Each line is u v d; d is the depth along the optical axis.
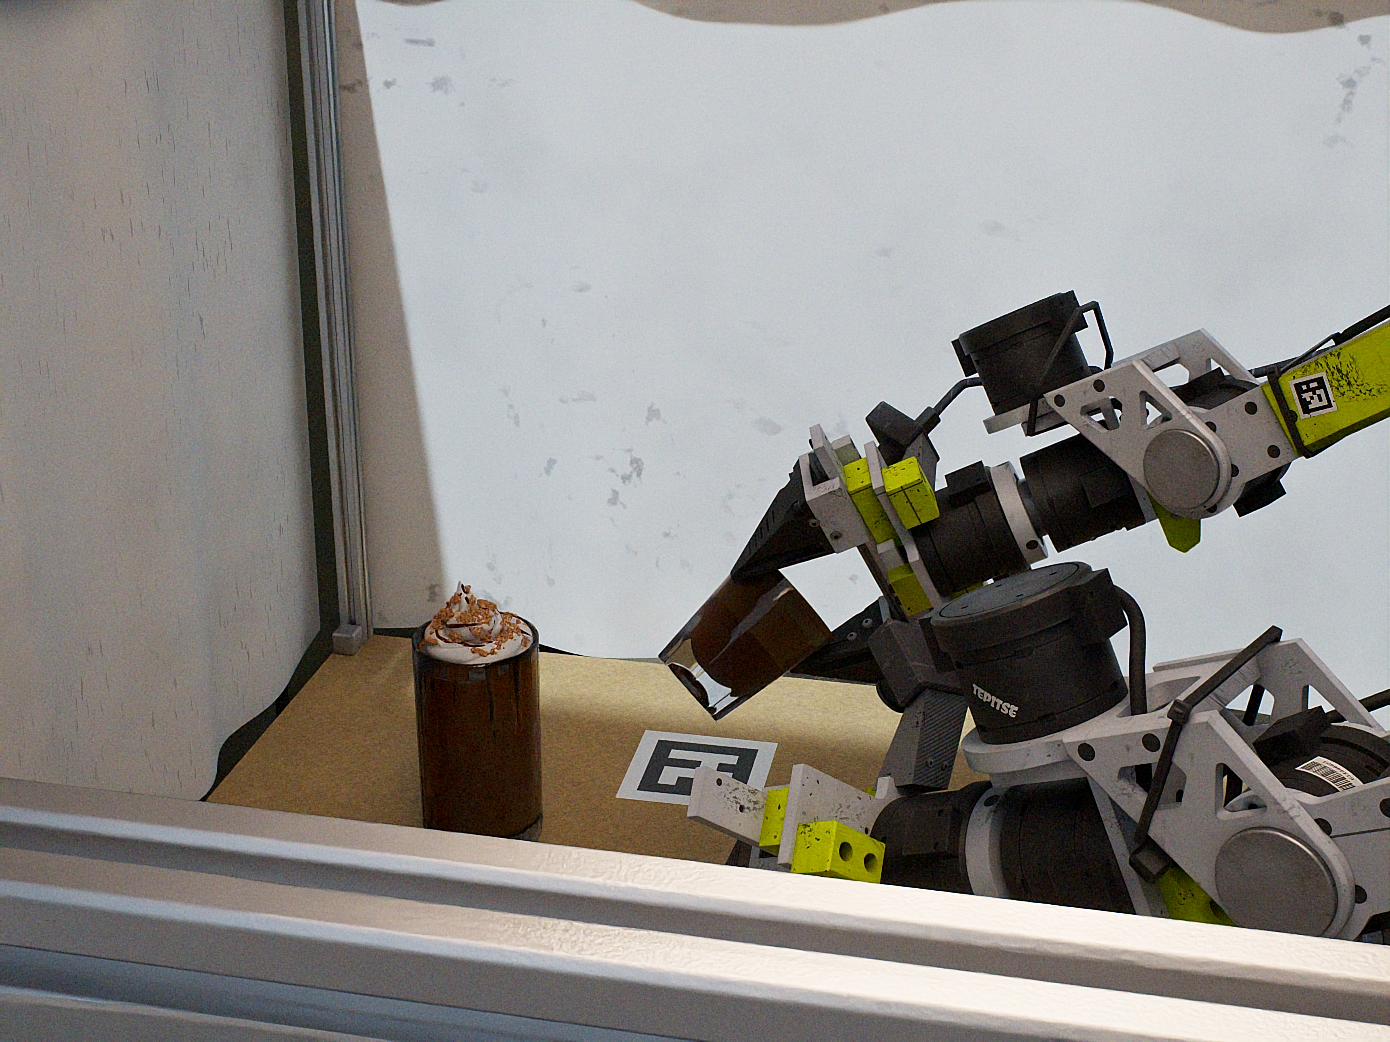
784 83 1.363
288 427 1.463
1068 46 1.301
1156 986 0.181
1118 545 1.422
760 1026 0.176
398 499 1.544
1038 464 1.074
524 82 1.389
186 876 0.191
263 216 1.382
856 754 1.400
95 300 1.174
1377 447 1.356
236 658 1.413
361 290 1.479
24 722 1.116
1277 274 1.337
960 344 1.104
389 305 1.484
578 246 1.422
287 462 1.466
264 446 1.415
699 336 1.444
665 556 1.509
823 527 1.069
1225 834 0.654
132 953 0.188
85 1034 0.173
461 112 1.414
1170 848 0.670
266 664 1.450
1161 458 1.002
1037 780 0.710
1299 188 1.312
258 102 1.357
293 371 1.467
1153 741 0.661
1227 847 0.652
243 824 0.199
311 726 1.433
